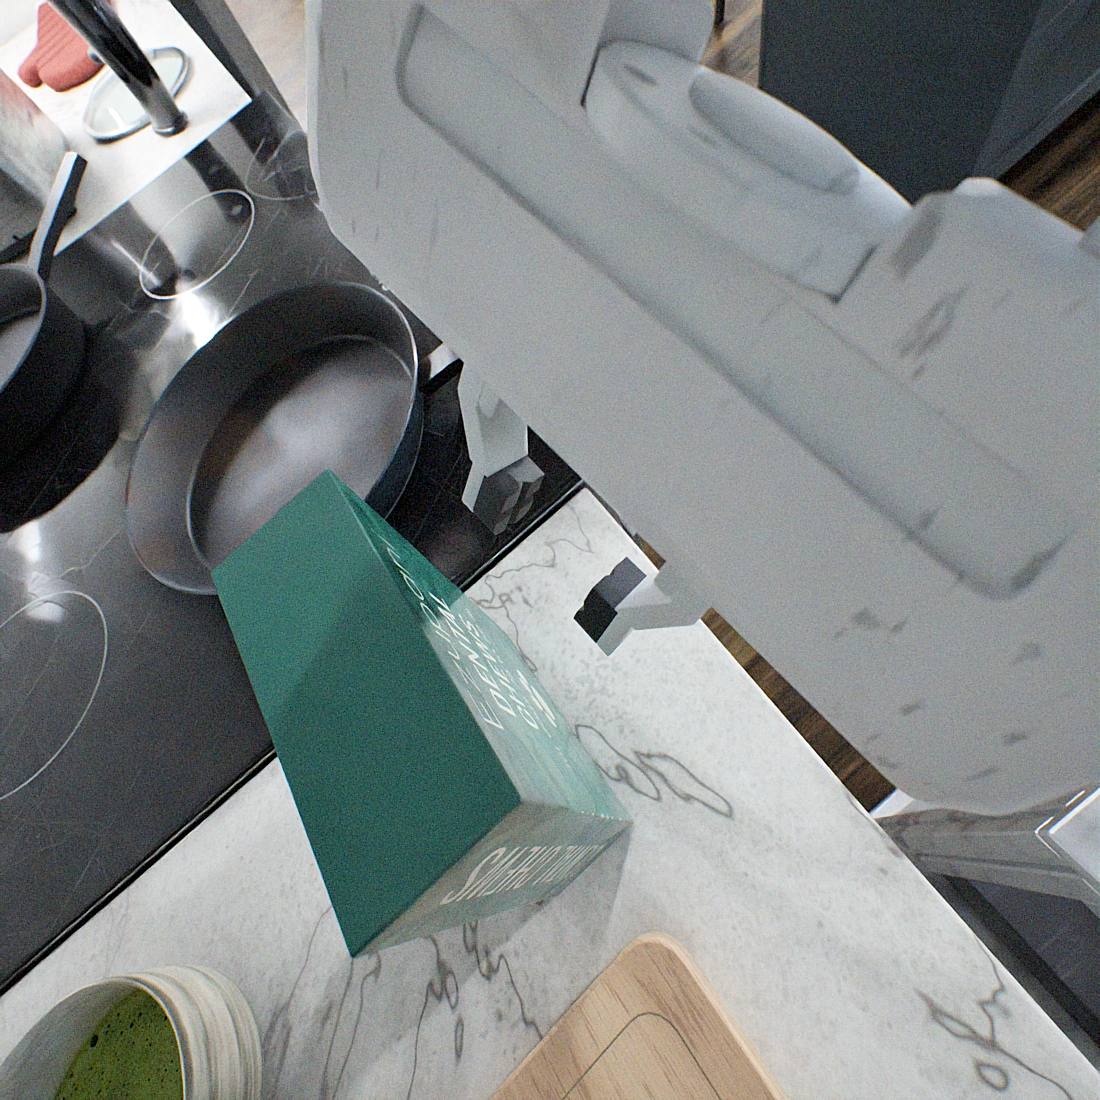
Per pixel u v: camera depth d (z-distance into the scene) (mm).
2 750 452
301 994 324
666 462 113
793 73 1459
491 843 150
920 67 1219
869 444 91
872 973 256
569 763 244
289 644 181
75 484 559
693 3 106
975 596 88
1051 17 1065
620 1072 251
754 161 82
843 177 88
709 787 302
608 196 102
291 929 339
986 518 85
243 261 626
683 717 320
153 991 272
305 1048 313
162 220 714
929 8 1152
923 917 258
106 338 646
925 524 90
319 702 170
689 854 293
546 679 352
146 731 418
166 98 779
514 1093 260
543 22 88
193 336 599
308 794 159
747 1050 242
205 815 391
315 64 125
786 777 294
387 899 142
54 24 1040
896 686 101
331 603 182
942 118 1239
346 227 145
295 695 173
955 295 75
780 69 1483
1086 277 69
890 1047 246
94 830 399
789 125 94
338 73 124
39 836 410
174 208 717
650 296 104
